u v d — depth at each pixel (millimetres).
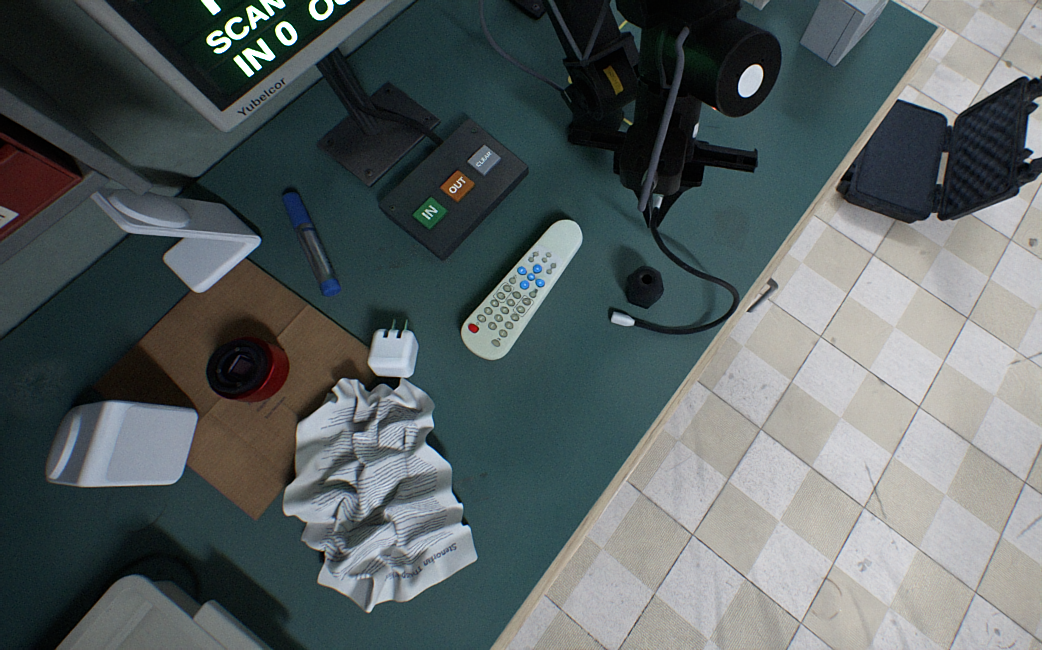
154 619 496
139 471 494
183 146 625
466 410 577
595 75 564
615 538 1309
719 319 604
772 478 1377
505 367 594
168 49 389
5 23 441
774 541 1328
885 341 1516
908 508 1372
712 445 1395
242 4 411
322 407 543
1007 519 1377
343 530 509
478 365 593
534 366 596
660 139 365
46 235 563
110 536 519
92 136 395
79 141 348
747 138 712
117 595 462
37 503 525
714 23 387
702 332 620
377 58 720
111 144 561
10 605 496
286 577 516
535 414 579
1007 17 1951
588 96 579
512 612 517
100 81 519
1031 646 1284
